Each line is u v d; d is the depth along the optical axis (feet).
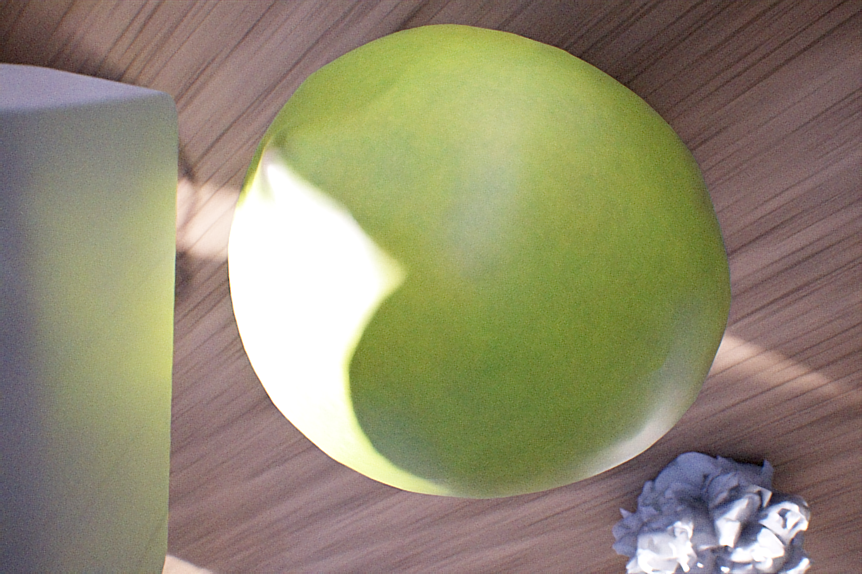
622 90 0.340
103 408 0.230
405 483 0.338
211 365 0.642
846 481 0.642
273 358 0.332
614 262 0.290
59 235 0.184
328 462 0.712
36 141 0.166
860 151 0.448
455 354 0.283
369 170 0.295
